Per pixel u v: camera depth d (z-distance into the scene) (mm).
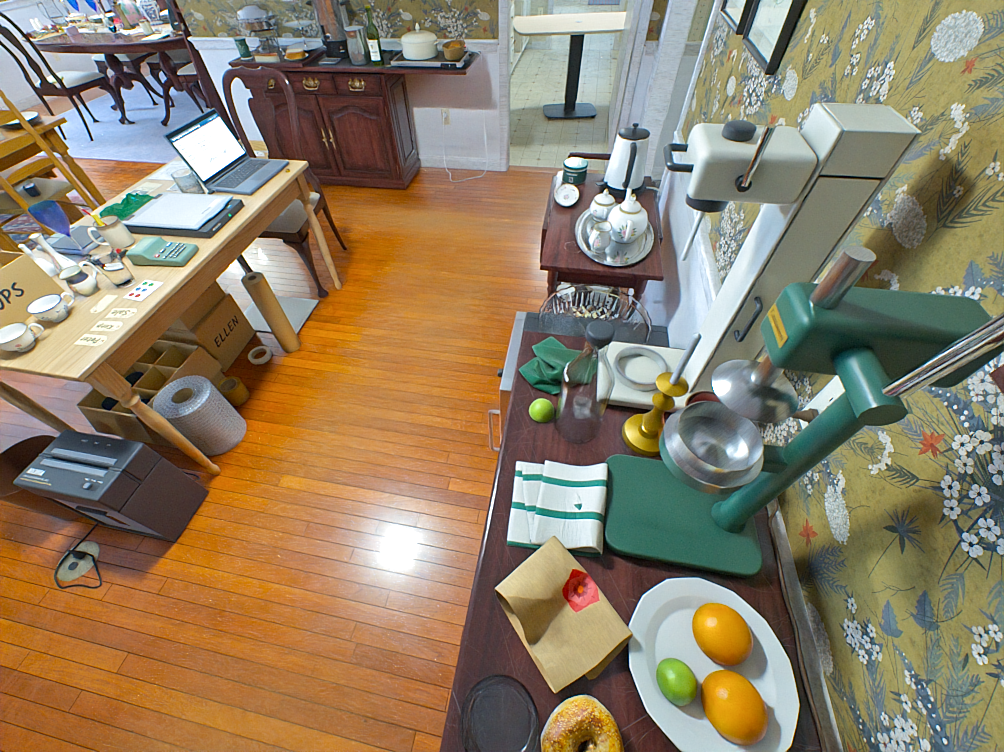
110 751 1203
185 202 1689
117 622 1417
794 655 552
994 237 411
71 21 4104
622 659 555
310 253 2289
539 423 799
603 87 4804
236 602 1445
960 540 405
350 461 1785
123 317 1308
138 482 1399
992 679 363
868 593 504
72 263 1433
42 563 1552
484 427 1873
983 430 398
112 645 1374
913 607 445
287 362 2171
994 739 356
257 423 1928
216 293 2041
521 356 913
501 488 717
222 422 1751
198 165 1800
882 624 479
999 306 398
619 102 3012
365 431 1880
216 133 1879
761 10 1026
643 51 2734
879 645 480
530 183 3355
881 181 467
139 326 1308
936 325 311
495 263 2671
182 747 1207
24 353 1219
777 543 669
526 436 782
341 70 2712
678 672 516
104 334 1261
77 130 4441
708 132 505
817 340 327
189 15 3088
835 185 477
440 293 2494
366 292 2523
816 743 496
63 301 1298
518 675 548
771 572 618
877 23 622
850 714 507
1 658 1360
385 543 1558
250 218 1706
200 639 1377
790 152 463
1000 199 410
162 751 1199
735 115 1149
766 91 972
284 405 1990
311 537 1581
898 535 474
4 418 1995
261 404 1999
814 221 512
